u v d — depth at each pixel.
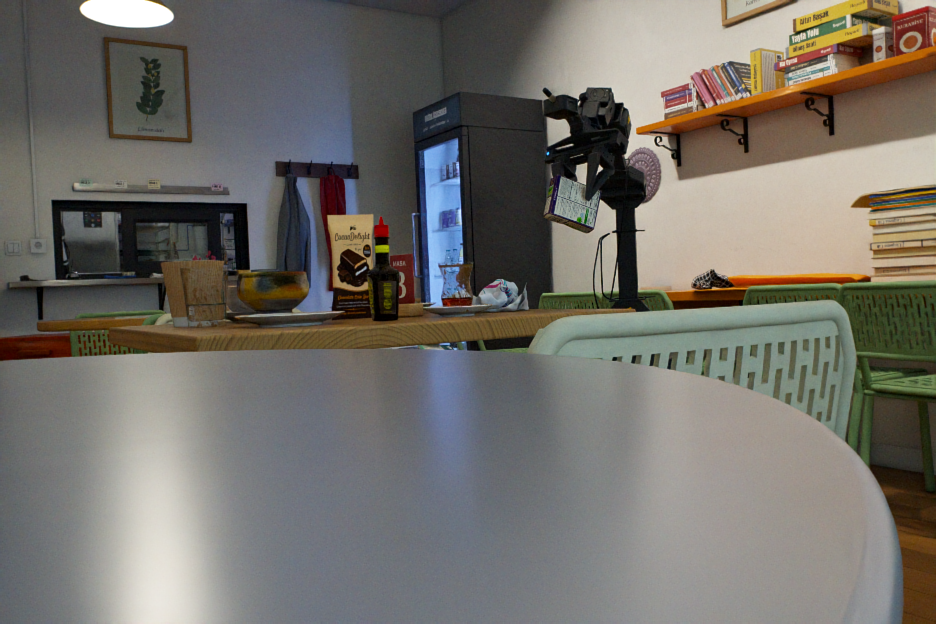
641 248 4.539
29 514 0.200
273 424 0.328
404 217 6.101
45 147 4.867
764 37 3.788
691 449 0.244
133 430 0.328
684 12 4.191
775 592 0.130
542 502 0.191
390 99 6.042
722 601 0.128
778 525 0.166
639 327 0.705
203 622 0.128
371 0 5.819
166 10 3.729
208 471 0.242
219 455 0.267
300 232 5.544
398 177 6.075
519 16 5.399
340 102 5.838
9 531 0.186
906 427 3.305
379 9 5.997
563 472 0.221
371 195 5.962
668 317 0.717
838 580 0.134
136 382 0.531
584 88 4.881
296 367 0.594
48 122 4.875
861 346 2.525
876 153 3.356
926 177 3.188
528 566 0.147
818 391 0.849
